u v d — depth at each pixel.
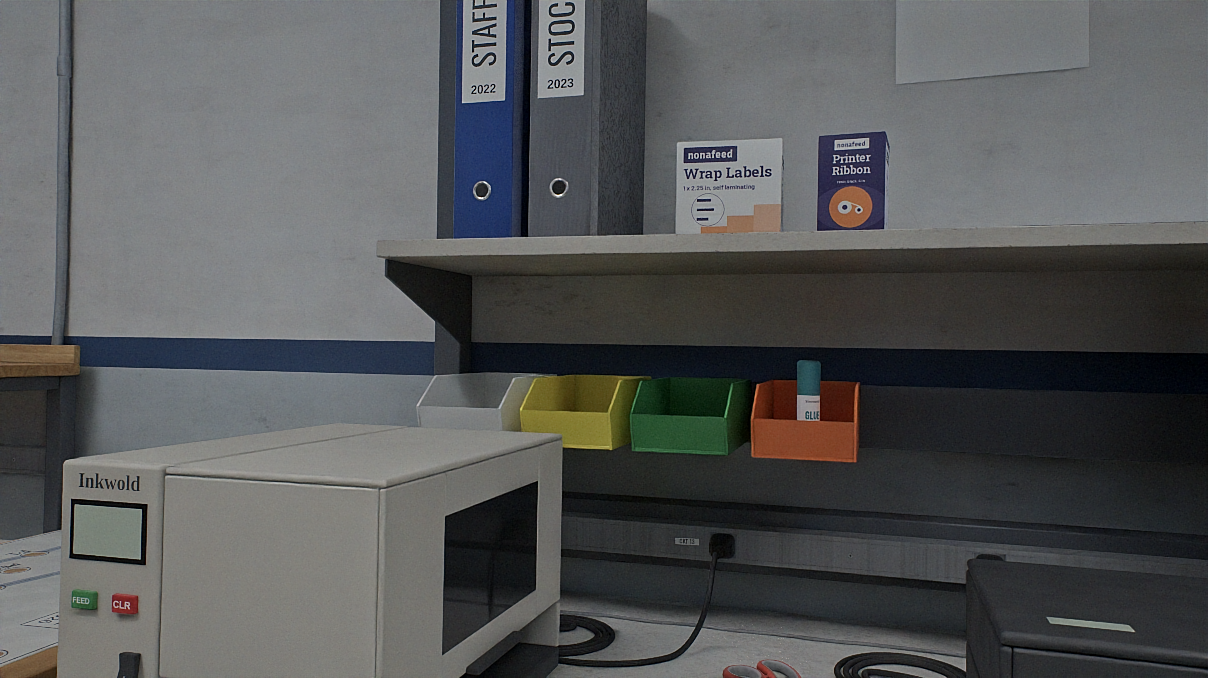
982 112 1.125
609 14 1.052
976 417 1.054
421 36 1.349
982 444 1.051
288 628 0.625
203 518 0.646
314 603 0.619
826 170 0.990
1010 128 1.116
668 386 1.146
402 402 1.350
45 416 1.542
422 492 0.654
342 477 0.616
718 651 1.026
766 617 1.160
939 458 1.134
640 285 1.247
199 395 1.454
